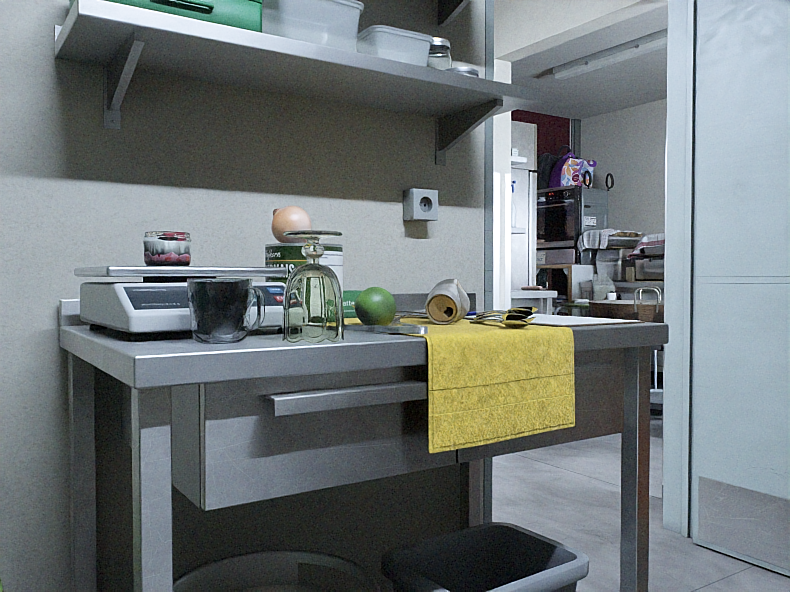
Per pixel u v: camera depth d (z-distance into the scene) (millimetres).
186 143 1432
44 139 1288
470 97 1578
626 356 1372
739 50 2260
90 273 1110
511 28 3561
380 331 1100
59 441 1314
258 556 1359
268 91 1528
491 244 1889
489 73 1871
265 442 925
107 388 1359
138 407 836
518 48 3521
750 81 2231
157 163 1401
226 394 894
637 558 1362
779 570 2180
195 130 1442
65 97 1305
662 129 6471
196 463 906
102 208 1346
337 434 985
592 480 3204
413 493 1770
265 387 923
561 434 1236
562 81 5872
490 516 1910
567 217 6505
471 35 1838
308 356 922
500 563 1561
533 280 4826
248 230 1510
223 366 858
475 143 1855
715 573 2198
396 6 1707
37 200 1284
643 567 1373
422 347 1024
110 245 1355
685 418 2493
